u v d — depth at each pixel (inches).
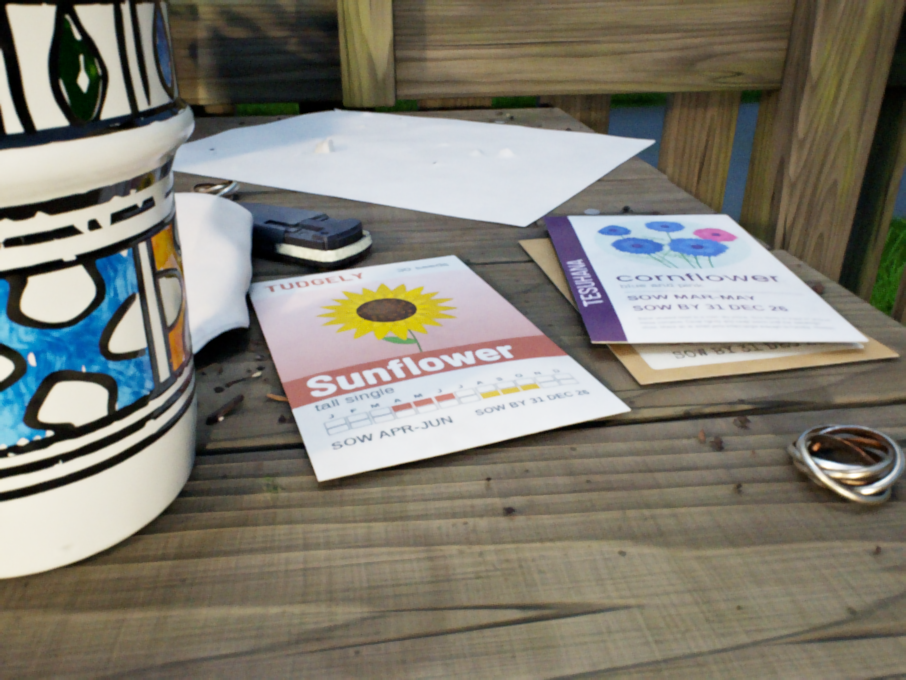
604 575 5.71
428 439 7.12
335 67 25.79
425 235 13.04
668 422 7.64
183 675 4.93
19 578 5.73
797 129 27.22
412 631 5.24
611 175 16.71
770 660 5.00
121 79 4.77
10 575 5.63
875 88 26.85
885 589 5.56
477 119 23.06
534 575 5.71
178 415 6.19
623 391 8.18
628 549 5.96
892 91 30.13
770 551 5.93
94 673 4.95
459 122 22.25
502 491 6.63
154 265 5.54
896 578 5.66
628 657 5.03
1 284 4.65
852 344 8.98
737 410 7.89
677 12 26.34
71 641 5.19
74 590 5.61
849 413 7.75
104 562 5.88
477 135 20.56
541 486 6.69
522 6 25.65
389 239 12.86
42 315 4.87
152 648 5.13
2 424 5.02
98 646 5.15
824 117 27.10
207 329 8.81
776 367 8.52
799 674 4.90
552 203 14.67
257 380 8.47
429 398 7.69
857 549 5.94
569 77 26.88
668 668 4.95
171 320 5.89
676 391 8.18
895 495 6.54
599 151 18.79
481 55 26.19
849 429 6.96
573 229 12.42
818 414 7.73
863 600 5.46
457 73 26.36
